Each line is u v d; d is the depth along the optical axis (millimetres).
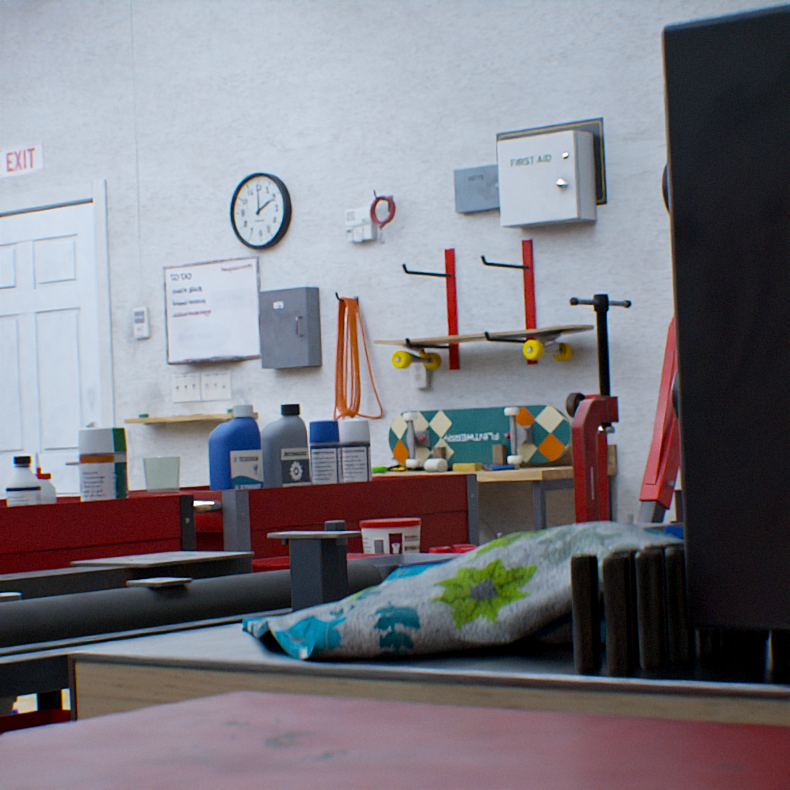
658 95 6627
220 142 7880
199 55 7945
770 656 784
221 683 864
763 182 741
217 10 7880
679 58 763
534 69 6937
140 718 712
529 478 6420
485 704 776
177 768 598
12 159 8657
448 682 787
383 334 7378
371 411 7419
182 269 8010
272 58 7701
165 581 2807
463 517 4431
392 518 4234
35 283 8597
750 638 813
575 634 758
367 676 812
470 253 7123
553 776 558
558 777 556
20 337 8664
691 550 763
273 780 571
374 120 7389
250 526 3884
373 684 811
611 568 744
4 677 2337
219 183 7886
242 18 7797
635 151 6687
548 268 6915
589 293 6811
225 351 7869
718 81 752
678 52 763
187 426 8016
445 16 7175
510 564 865
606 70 6753
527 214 6820
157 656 887
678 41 763
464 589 854
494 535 6905
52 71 8493
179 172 8024
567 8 6847
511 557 870
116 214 8256
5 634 2565
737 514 750
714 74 753
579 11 6816
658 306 6642
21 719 3922
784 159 735
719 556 755
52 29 8490
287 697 754
